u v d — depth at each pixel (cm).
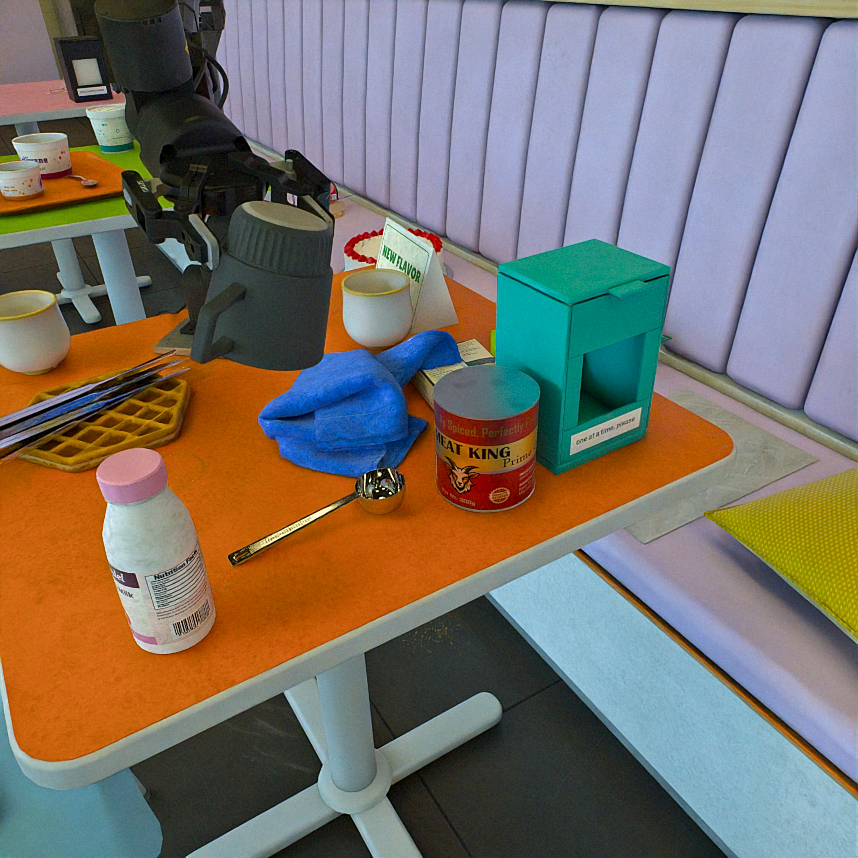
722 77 132.4
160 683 54.0
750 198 131.4
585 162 162.7
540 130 172.8
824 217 121.2
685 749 110.8
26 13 617.3
